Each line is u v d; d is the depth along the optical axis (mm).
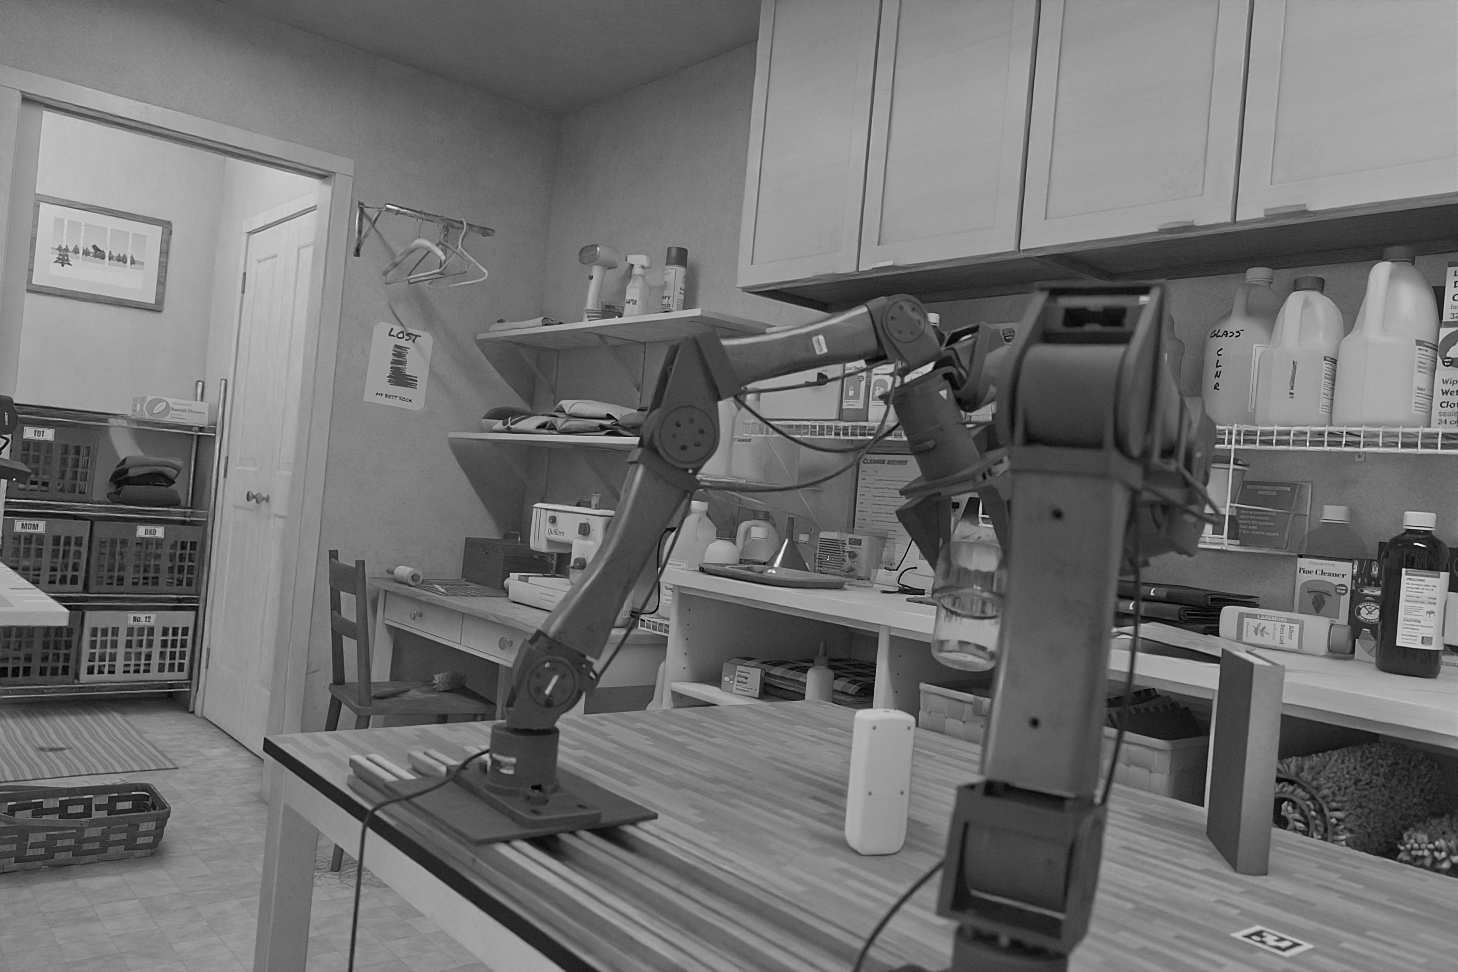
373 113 3656
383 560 3752
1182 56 1882
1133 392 632
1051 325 706
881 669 1968
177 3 3265
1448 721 1278
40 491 4438
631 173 3712
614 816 1023
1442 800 1649
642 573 3491
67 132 4649
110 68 3163
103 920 2599
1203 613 1903
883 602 2057
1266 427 1750
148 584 4670
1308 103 1716
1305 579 1893
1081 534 639
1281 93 1749
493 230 3625
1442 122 1572
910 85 2349
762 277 2655
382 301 3706
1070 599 642
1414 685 1485
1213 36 1843
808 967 743
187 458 5008
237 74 3381
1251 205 1766
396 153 3712
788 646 2651
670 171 3543
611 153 3815
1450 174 1554
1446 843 1327
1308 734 1669
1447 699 1366
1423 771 1630
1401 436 1734
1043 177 2069
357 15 3343
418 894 1023
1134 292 709
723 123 3354
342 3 3266
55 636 4709
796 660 2614
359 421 3676
